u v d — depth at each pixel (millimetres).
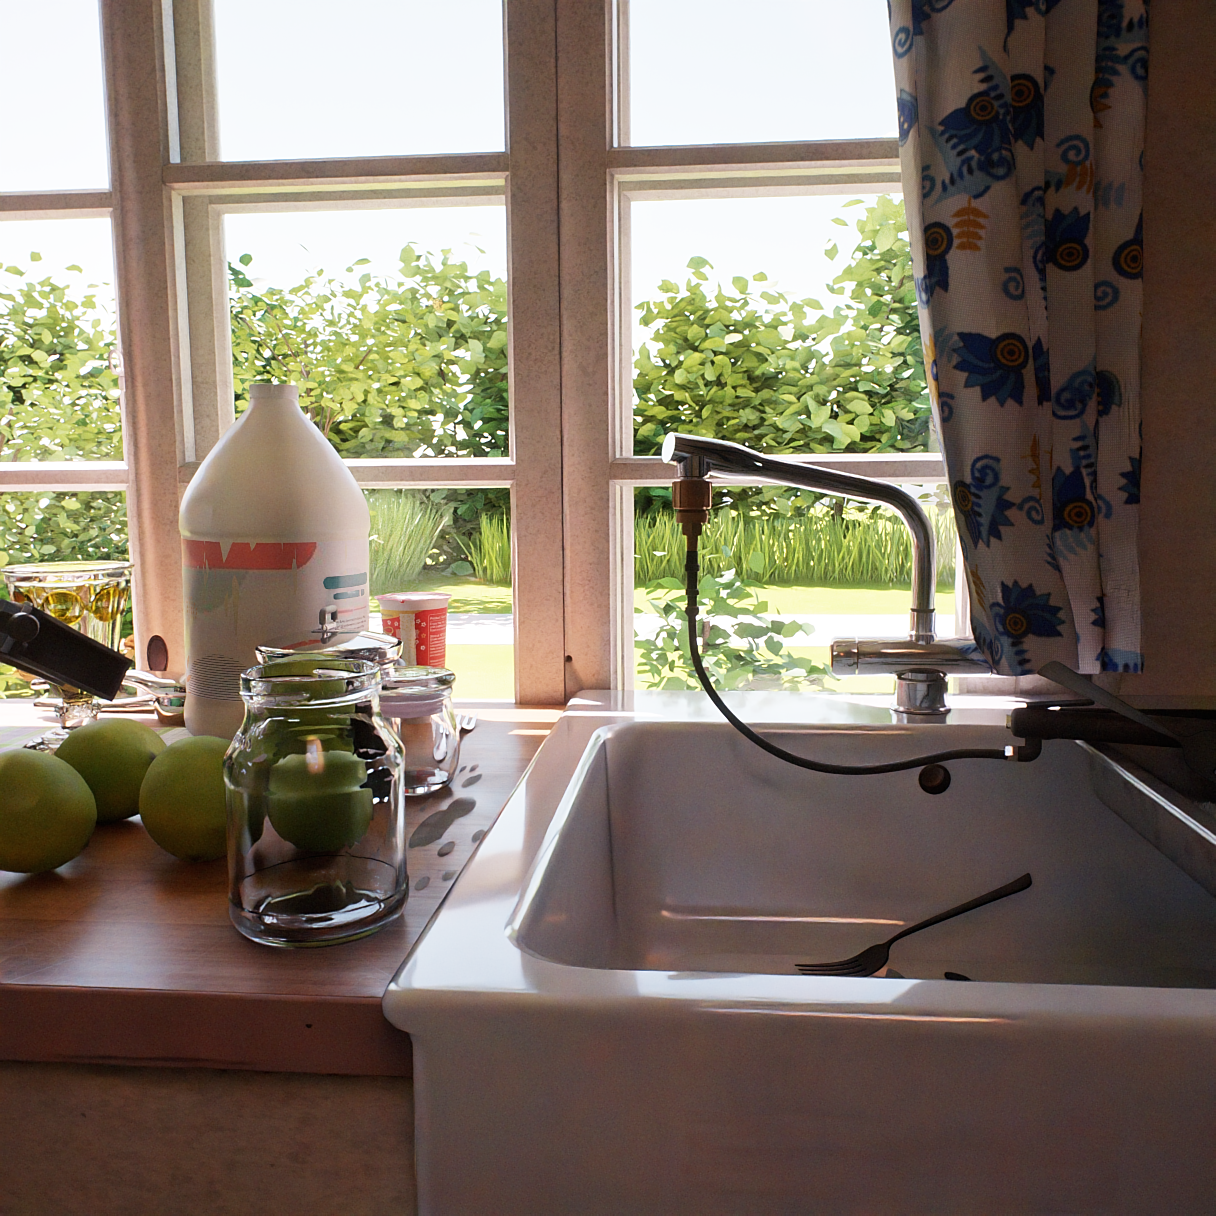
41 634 575
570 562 1071
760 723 927
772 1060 434
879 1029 429
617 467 1057
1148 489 1051
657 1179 444
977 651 949
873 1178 436
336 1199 500
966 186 917
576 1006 441
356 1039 477
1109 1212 429
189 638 914
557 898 618
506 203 1042
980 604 955
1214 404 1037
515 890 556
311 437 921
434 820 718
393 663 843
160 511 1103
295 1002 477
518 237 1040
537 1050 443
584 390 1051
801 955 889
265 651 817
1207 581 1056
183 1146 504
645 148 1024
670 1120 441
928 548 949
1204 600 1058
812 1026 431
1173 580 1059
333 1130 496
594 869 789
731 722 893
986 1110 429
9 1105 509
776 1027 433
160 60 1055
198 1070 499
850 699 1018
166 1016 484
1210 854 646
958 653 950
